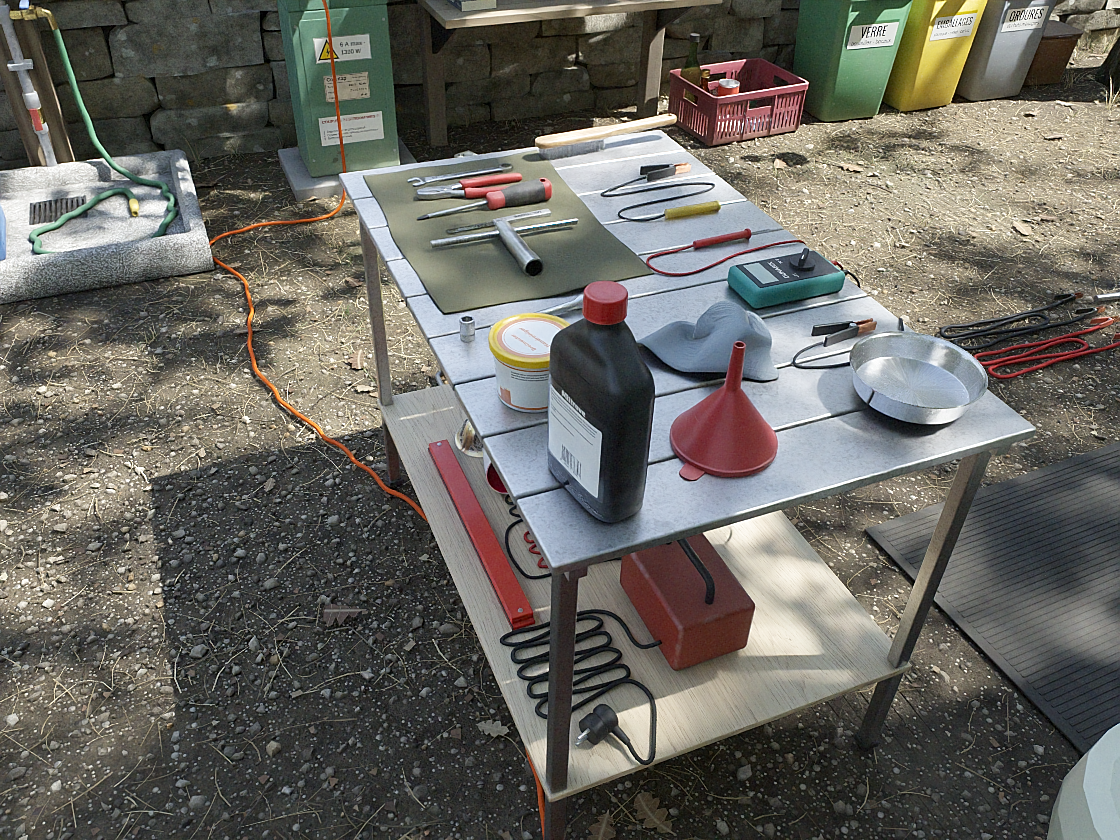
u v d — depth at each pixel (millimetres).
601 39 3418
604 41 3428
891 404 1035
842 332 1177
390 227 1390
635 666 1332
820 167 3192
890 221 2899
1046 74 3860
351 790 1400
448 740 1468
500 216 1427
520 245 1306
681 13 3131
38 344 2273
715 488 968
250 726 1481
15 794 1382
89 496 1873
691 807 1393
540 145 1570
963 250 2751
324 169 2933
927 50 3456
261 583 1710
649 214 1449
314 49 2715
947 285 2602
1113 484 1955
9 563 1731
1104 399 2209
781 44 3754
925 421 1037
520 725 1253
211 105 3060
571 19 3335
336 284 2523
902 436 1042
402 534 1813
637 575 1359
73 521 1818
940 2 3344
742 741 1482
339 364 2240
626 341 837
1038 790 1427
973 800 1411
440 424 1742
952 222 2897
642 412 849
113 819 1354
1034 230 2878
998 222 2912
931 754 1469
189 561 1743
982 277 2644
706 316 1136
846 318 1230
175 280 2520
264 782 1406
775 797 1404
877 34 3329
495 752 1454
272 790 1397
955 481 1143
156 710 1492
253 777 1412
